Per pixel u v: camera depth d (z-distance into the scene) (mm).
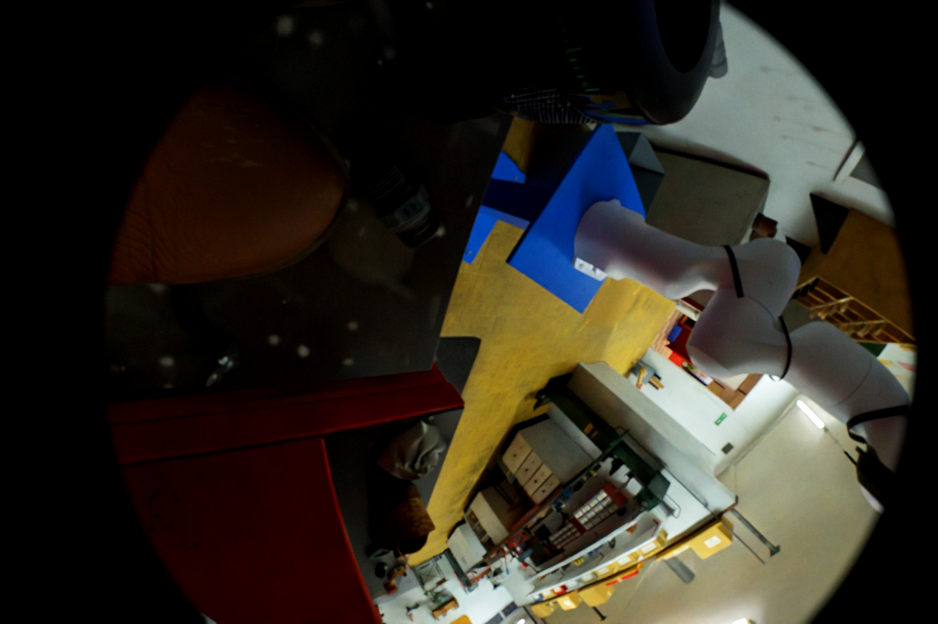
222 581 78
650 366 4644
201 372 102
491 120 128
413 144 115
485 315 1444
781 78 260
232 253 71
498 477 3574
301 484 160
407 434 279
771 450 2487
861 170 300
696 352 329
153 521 74
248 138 52
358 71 75
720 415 3691
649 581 2538
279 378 143
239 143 51
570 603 2732
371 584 721
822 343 203
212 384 89
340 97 79
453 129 121
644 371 4412
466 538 3930
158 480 93
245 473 141
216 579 77
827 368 198
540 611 3199
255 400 196
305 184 77
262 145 57
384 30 67
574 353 2523
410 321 190
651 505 1731
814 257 661
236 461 143
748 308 270
